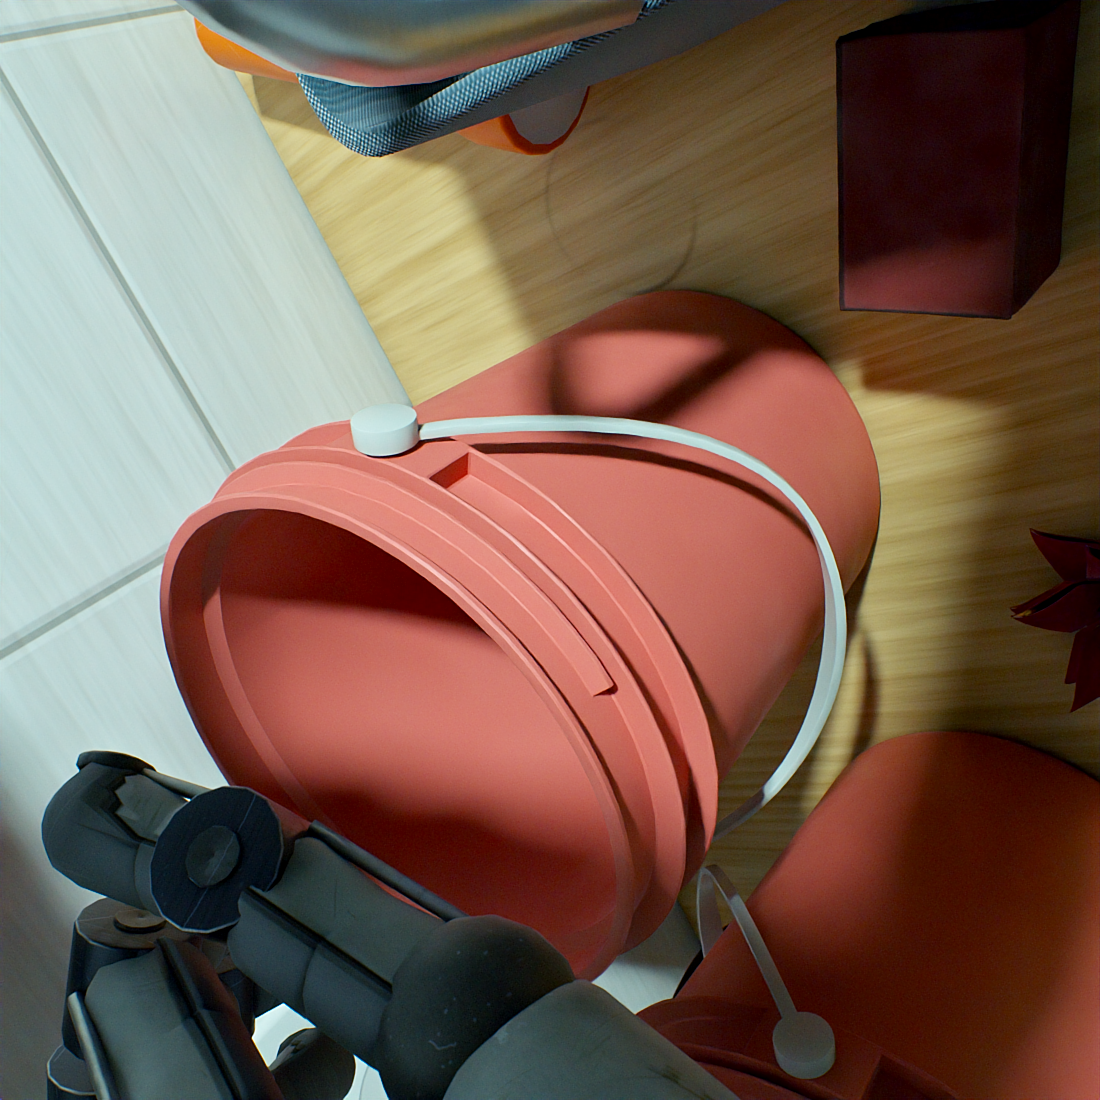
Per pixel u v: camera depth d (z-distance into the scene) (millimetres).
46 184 428
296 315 499
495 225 453
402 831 388
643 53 302
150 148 462
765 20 354
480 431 284
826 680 355
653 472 314
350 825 384
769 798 378
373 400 522
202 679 362
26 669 393
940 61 283
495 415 317
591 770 258
